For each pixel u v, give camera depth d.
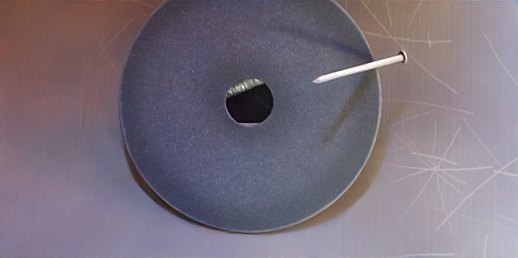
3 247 0.554
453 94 0.571
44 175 0.560
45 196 0.558
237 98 0.568
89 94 0.567
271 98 0.568
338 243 0.557
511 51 0.575
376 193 0.562
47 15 0.573
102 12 0.573
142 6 0.574
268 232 0.558
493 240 0.559
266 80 0.550
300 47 0.548
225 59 0.549
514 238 0.560
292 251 0.556
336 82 0.550
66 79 0.567
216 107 0.551
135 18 0.573
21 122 0.564
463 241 0.559
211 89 0.550
